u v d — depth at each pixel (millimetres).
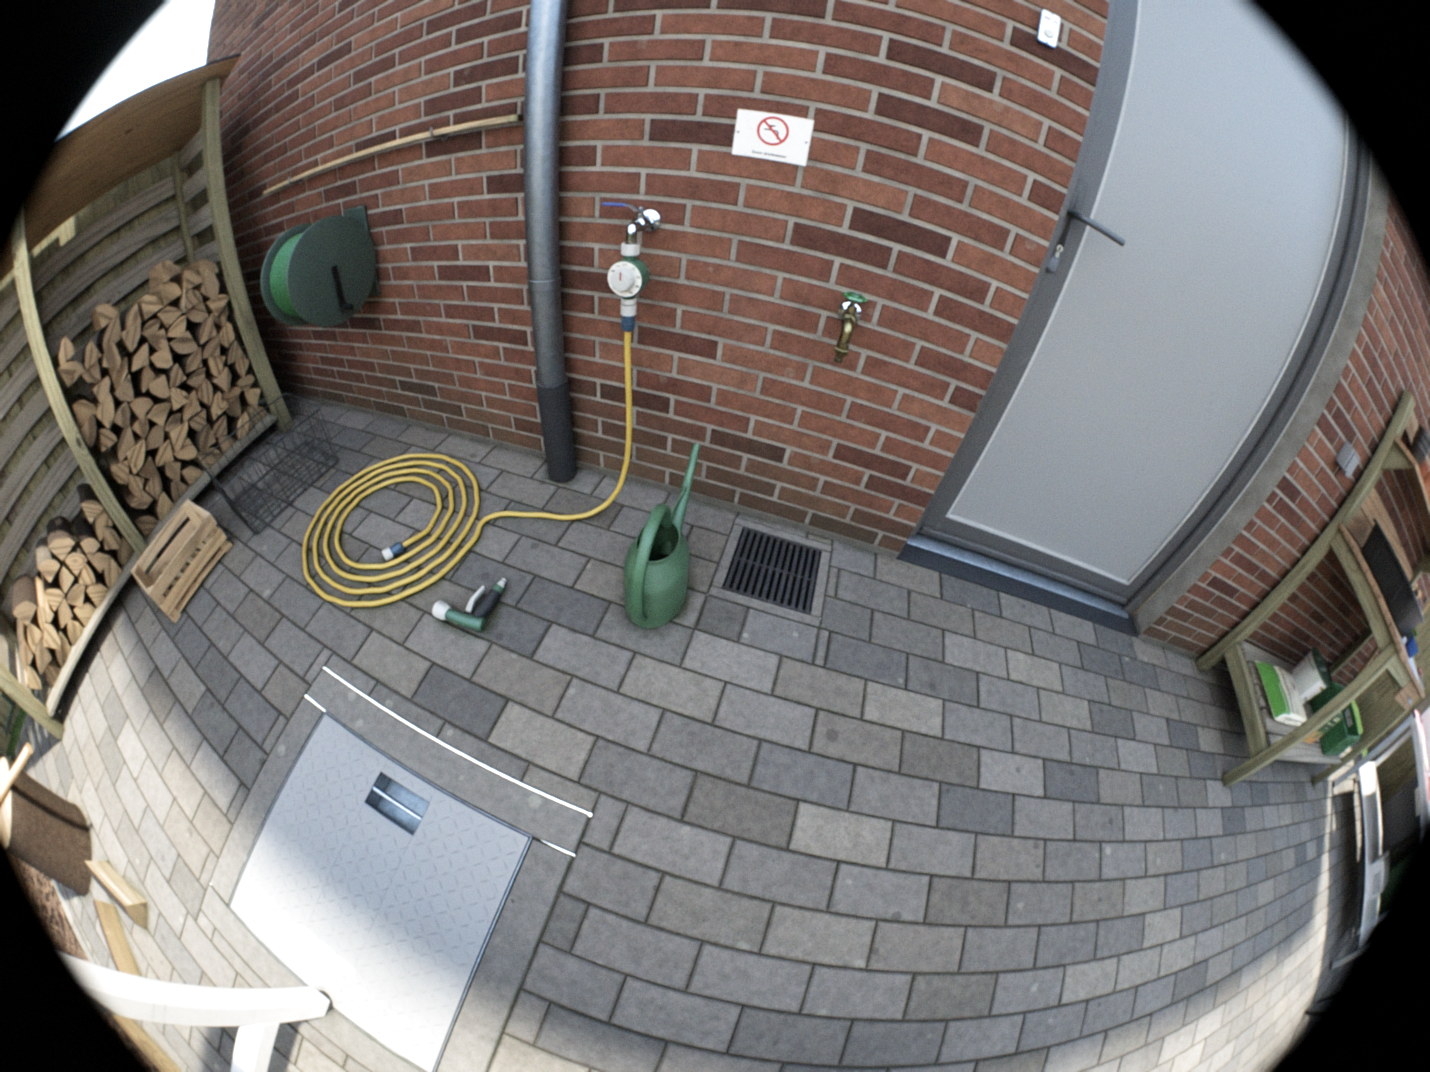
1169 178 459
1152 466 965
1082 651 1174
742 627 1137
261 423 1338
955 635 1177
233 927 386
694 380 1137
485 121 693
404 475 1353
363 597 1030
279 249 781
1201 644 1139
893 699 1033
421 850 675
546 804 793
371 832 669
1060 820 816
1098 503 1123
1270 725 719
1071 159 494
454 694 913
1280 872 472
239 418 1225
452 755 821
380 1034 378
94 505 576
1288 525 690
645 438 1310
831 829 819
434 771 790
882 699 1031
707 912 692
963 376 911
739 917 689
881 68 510
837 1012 557
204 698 711
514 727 889
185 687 704
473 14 489
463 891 643
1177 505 997
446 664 956
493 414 1404
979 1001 540
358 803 700
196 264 750
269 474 1281
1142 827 770
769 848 787
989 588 1313
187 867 413
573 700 952
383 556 1128
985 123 523
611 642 1064
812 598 1225
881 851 788
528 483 1385
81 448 461
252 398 1271
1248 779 798
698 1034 522
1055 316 838
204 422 1056
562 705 940
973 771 913
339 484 1292
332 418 1541
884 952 641
